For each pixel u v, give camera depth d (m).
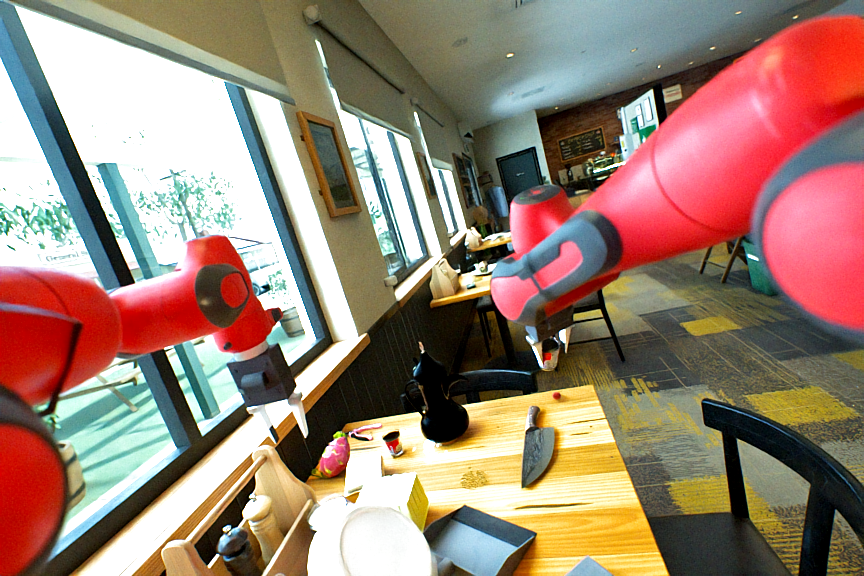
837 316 0.171
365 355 1.785
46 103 0.880
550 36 5.151
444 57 4.788
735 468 0.922
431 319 2.958
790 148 0.225
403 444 1.137
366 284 1.976
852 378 1.950
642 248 0.343
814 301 0.176
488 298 3.520
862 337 0.167
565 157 12.255
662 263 4.656
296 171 1.647
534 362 3.055
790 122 0.219
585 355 2.983
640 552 0.638
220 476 0.920
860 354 2.104
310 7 1.973
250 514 0.783
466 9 3.735
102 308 0.330
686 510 1.522
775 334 2.521
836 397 1.860
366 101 2.560
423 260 3.650
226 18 1.311
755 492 1.512
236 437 1.104
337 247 1.769
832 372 2.032
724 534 0.912
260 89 1.393
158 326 0.514
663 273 4.297
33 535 0.184
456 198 5.868
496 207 10.385
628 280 4.408
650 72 9.898
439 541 0.768
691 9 5.772
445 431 1.049
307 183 1.661
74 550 0.744
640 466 1.796
